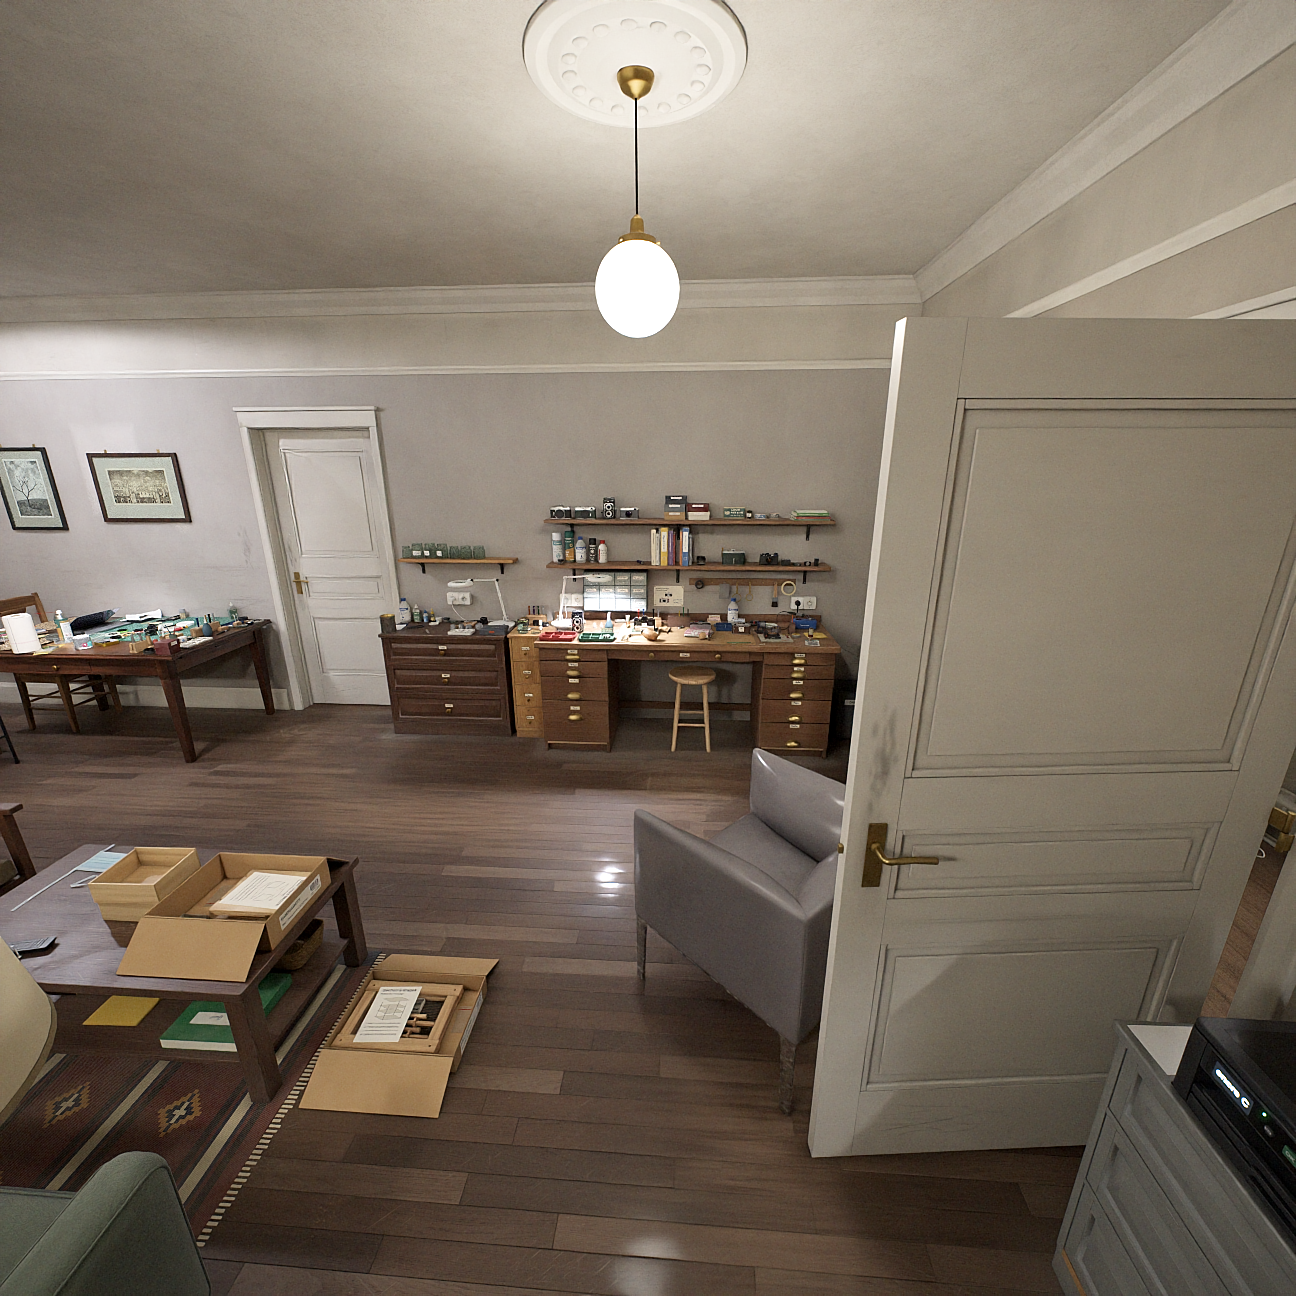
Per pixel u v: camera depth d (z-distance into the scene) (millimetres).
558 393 3788
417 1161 1609
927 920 1382
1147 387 1048
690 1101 1758
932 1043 1507
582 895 2600
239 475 4088
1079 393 1046
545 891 2625
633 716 4426
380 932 2398
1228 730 1276
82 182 2243
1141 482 1103
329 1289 1360
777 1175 1575
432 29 1462
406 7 1391
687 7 1371
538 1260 1408
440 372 3791
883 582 1135
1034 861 1350
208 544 4252
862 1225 1470
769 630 3893
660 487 3919
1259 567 1161
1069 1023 1504
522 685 3991
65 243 2856
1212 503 1120
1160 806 1312
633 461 3881
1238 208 1452
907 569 1129
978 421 1066
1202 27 1463
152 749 3953
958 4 1387
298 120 1845
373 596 4412
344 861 2140
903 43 1516
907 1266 1395
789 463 3819
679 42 1464
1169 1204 1059
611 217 2576
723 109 1795
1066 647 1196
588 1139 1660
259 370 3851
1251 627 1199
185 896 1888
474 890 2633
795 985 1555
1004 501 1104
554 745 3932
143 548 4295
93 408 4019
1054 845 1339
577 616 3817
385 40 1499
